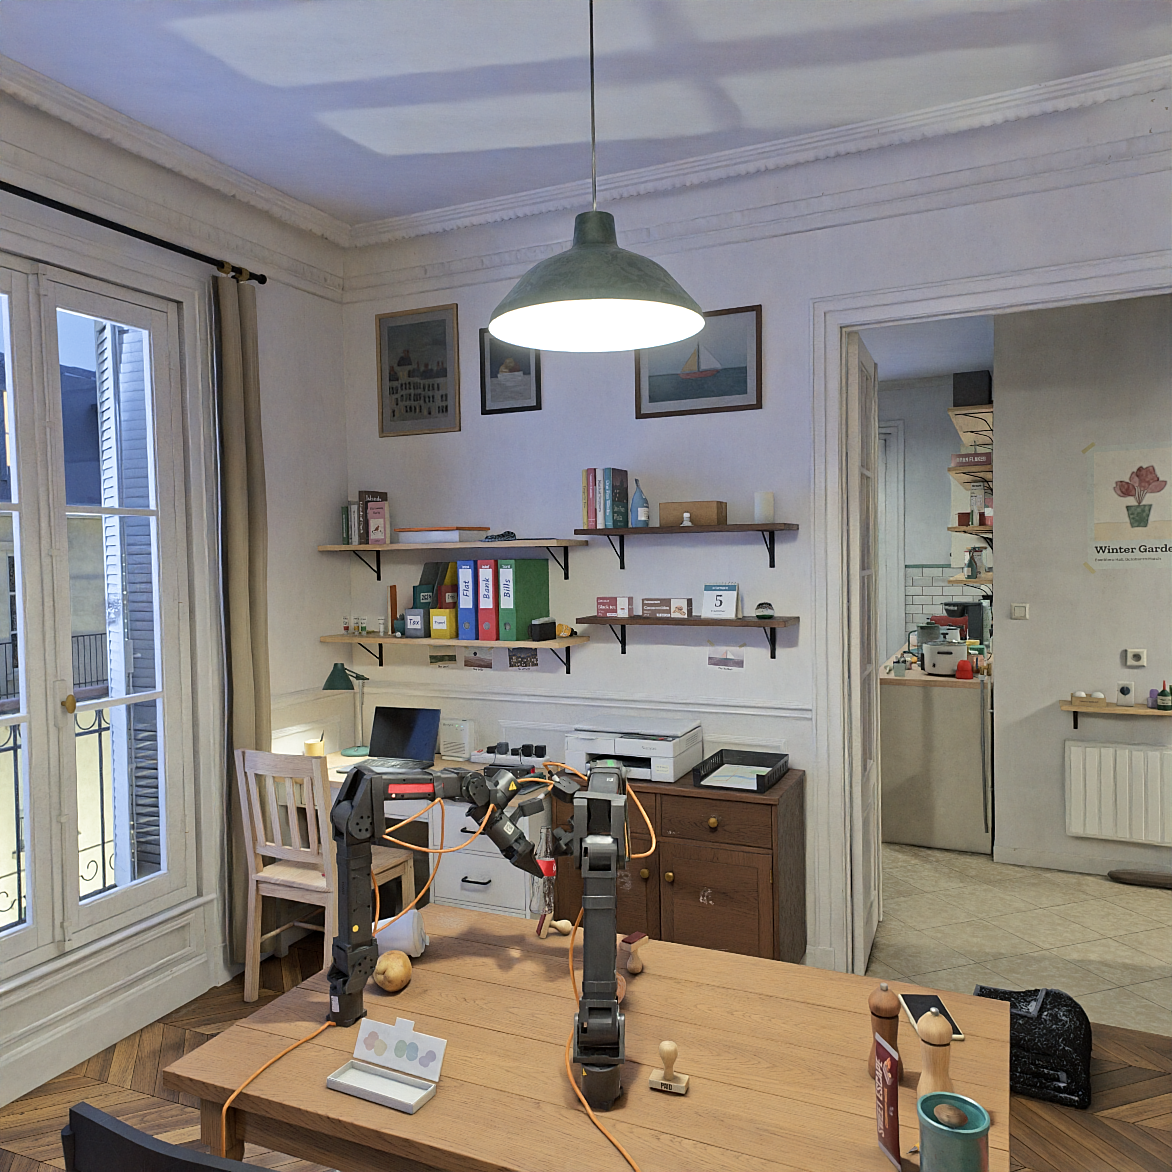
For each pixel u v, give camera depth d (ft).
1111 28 8.408
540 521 12.831
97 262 10.343
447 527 12.445
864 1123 4.694
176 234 11.264
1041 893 14.433
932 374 24.718
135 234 10.342
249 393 11.803
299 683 13.202
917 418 25.423
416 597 12.949
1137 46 8.726
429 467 13.541
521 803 6.537
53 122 9.551
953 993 6.020
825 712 11.288
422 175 11.165
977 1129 4.072
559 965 6.489
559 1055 5.346
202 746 11.619
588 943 5.025
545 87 9.133
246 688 11.667
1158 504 14.716
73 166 9.950
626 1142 4.565
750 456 11.586
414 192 11.678
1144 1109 9.004
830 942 11.379
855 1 7.853
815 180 10.944
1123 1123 8.792
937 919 13.464
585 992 4.966
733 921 10.385
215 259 11.359
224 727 11.863
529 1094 4.975
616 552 12.159
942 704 16.450
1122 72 9.101
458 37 8.249
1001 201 10.336
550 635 12.113
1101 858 15.228
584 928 5.055
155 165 10.597
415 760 12.786
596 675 12.575
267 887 11.355
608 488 11.669
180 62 8.630
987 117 9.716
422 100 9.355
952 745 16.412
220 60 8.596
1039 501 15.391
